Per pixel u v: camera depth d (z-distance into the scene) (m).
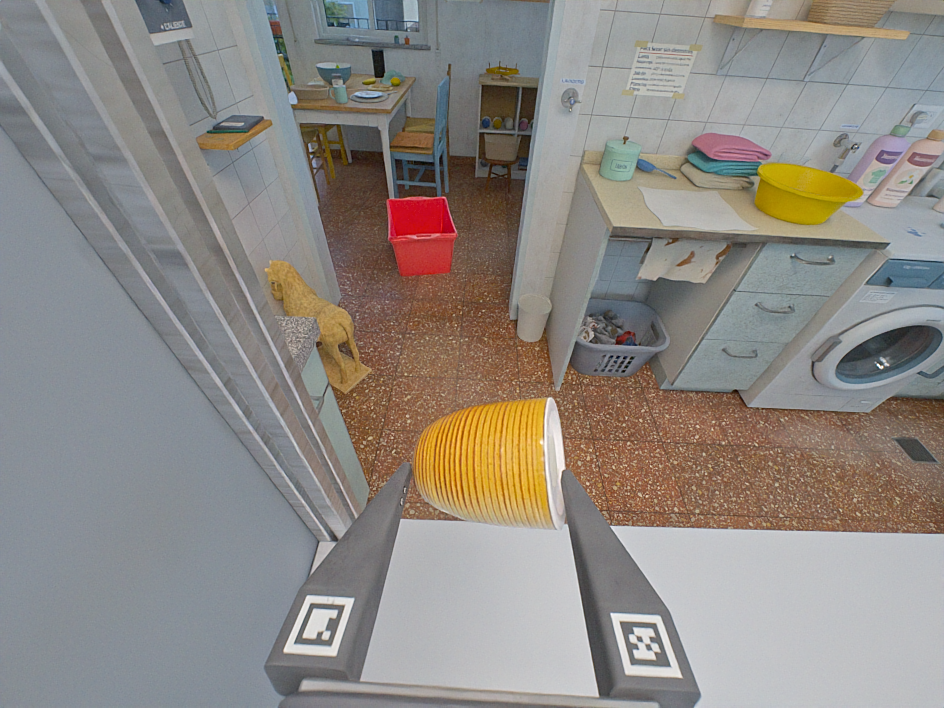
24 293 0.134
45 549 0.144
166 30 0.738
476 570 0.439
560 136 1.466
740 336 1.479
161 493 0.200
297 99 2.571
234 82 1.282
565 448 1.562
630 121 1.423
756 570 0.452
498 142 3.121
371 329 2.028
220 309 0.183
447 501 0.174
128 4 0.127
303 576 0.387
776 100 1.361
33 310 0.137
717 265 1.325
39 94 0.123
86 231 0.151
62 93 0.117
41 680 0.144
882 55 1.258
